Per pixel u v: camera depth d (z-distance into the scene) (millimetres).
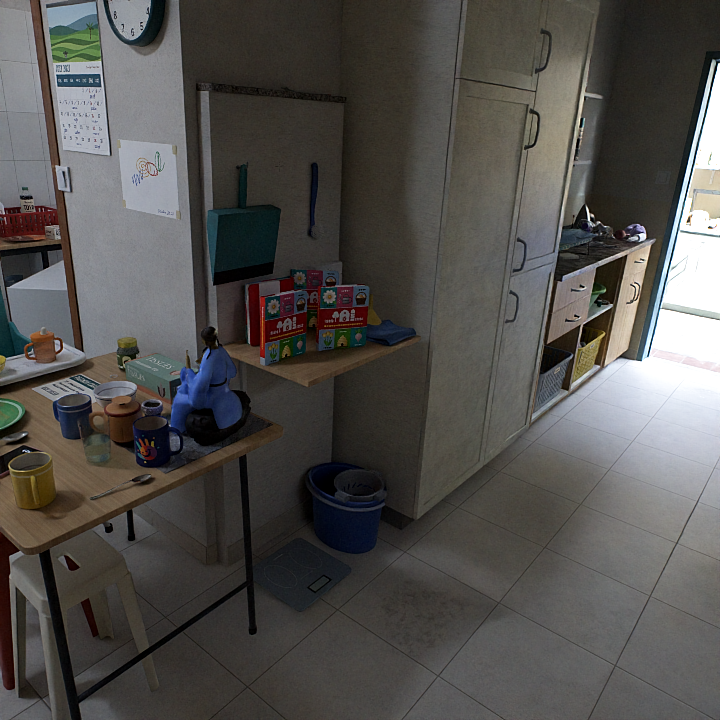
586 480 2898
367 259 2223
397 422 2333
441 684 1794
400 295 2170
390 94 1988
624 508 2694
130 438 1536
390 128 2020
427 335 2140
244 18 1736
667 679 1851
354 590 2138
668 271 4335
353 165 2154
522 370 2908
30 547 1174
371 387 2372
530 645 1948
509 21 1977
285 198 1968
